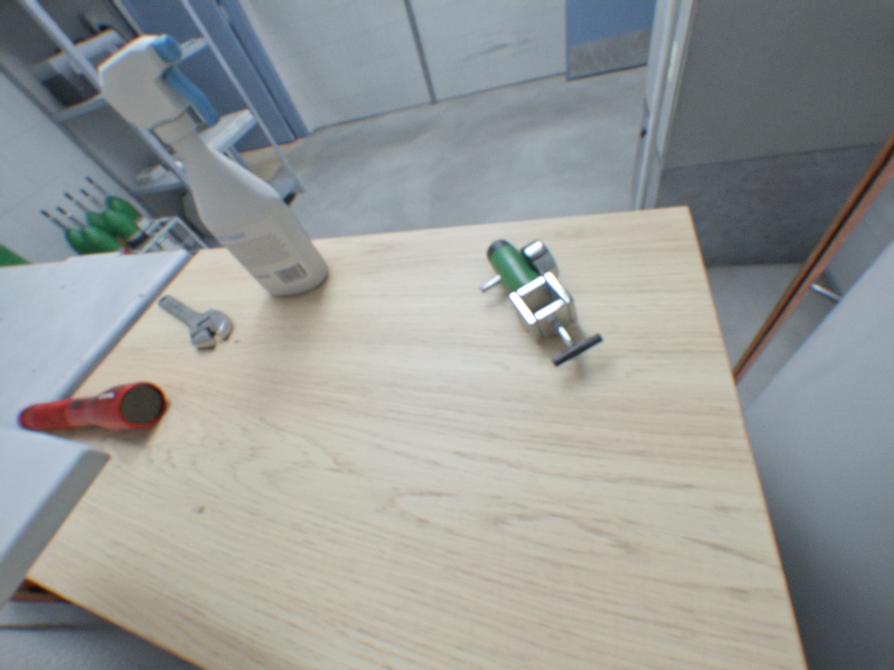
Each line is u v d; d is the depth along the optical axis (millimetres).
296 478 318
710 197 1172
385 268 466
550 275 327
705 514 224
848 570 352
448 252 450
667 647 194
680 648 192
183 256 793
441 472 286
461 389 326
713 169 1102
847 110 915
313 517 293
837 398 342
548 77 2860
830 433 348
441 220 2072
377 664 224
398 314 408
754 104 949
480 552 245
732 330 1207
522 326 350
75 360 640
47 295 855
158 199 2330
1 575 144
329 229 2368
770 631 187
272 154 3590
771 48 855
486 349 345
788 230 1201
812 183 1070
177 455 373
